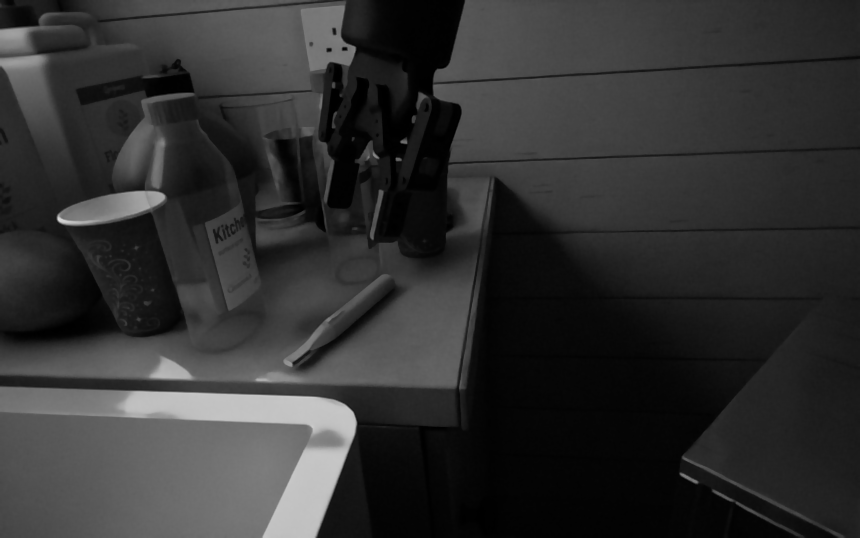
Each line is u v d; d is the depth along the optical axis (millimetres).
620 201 829
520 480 1112
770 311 874
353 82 383
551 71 762
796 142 758
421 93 350
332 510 307
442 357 416
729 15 702
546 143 806
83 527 444
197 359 439
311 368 416
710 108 754
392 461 424
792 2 686
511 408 1034
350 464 340
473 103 796
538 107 785
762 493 375
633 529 1129
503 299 933
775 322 881
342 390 399
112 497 422
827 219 798
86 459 408
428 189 367
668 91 752
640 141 786
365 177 502
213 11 802
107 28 822
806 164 769
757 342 901
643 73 746
